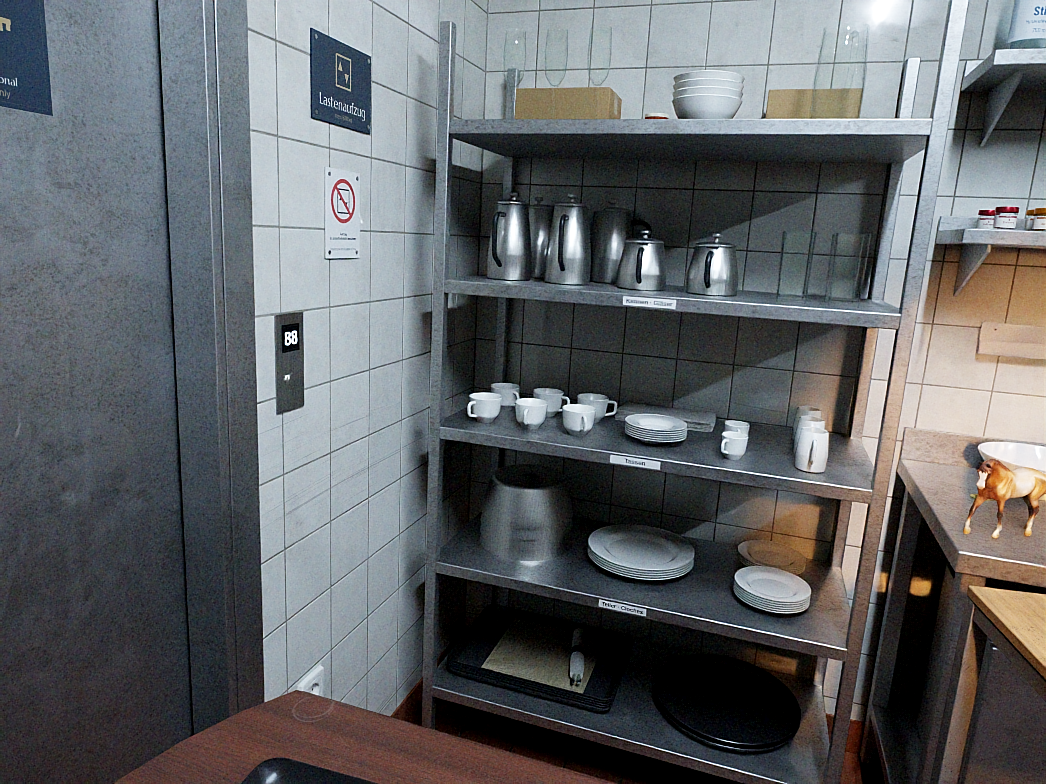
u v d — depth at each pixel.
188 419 1.136
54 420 0.946
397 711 1.885
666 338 1.927
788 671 1.979
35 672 0.962
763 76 1.737
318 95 1.271
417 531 1.886
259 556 1.251
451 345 1.959
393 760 0.808
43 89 0.880
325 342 1.386
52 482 0.954
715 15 1.748
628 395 1.990
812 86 1.706
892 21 1.630
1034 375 1.661
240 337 1.142
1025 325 1.640
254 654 1.270
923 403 1.748
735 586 1.652
